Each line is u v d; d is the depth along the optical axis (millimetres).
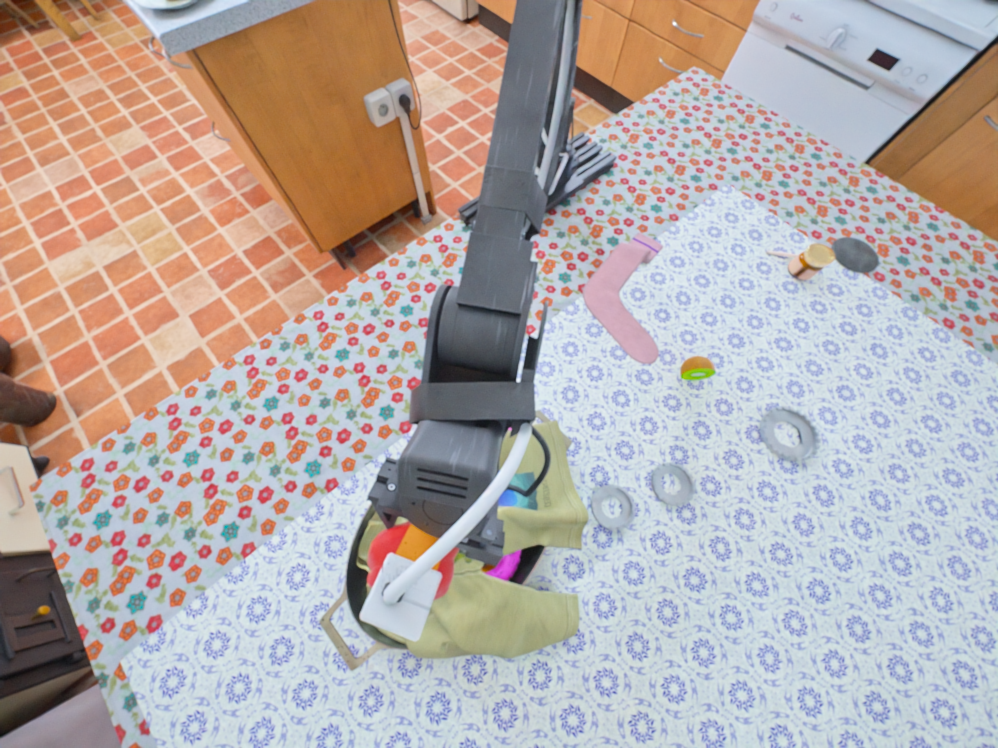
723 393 641
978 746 459
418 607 206
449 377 255
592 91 2067
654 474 577
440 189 1822
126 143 1941
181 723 464
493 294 222
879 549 547
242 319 1532
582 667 490
